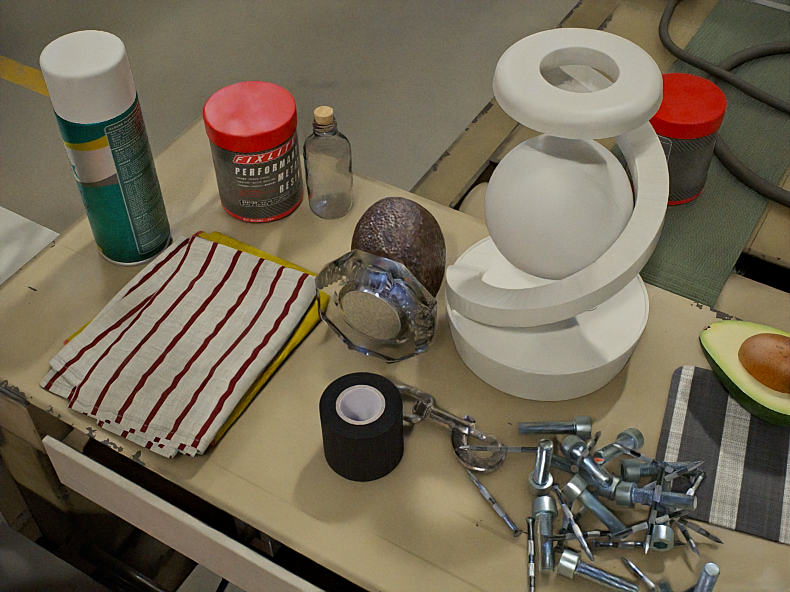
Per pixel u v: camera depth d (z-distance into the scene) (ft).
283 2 9.716
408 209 2.480
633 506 2.214
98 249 2.845
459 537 2.212
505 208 2.199
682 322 2.618
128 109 2.485
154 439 2.357
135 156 2.569
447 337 2.600
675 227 3.049
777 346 2.302
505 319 2.262
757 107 3.438
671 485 2.283
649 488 2.228
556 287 2.218
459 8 9.582
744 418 2.403
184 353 2.508
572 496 2.192
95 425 2.435
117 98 2.437
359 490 2.298
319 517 2.253
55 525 3.480
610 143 3.338
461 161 3.584
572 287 2.195
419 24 9.411
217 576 5.675
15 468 3.299
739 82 3.434
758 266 3.807
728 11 3.841
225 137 2.684
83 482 2.493
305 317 2.597
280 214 2.893
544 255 2.191
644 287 2.517
